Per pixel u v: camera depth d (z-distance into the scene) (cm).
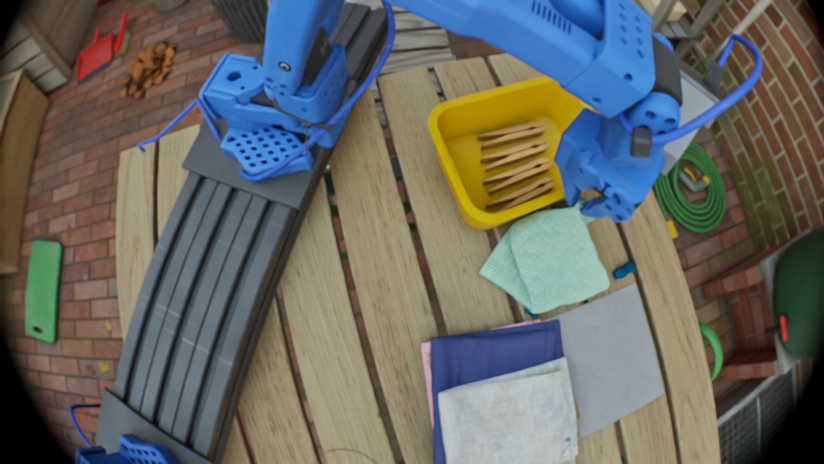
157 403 25.7
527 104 38.2
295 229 35.0
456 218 37.0
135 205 36.8
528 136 39.4
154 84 130.6
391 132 40.5
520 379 29.4
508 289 34.1
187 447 23.9
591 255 31.5
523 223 33.2
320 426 29.4
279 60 19.7
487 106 36.2
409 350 32.3
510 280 34.4
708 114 13.5
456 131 38.1
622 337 32.4
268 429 28.9
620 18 14.0
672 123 14.6
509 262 35.0
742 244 107.4
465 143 39.5
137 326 28.1
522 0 13.4
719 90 20.8
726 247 107.0
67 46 132.3
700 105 19.7
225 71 28.9
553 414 28.4
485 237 36.3
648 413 29.2
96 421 79.9
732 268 104.2
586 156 21.7
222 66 29.5
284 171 32.7
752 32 88.6
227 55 29.8
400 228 36.5
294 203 32.3
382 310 33.6
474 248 35.9
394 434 88.0
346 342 32.5
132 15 149.5
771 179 95.7
